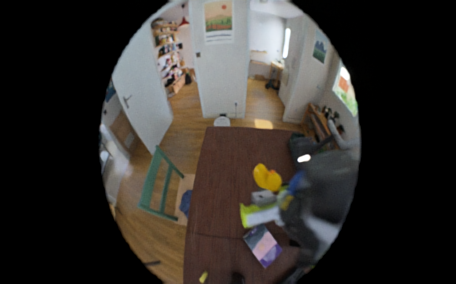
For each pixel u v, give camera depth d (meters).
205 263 0.265
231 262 0.274
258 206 0.139
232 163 0.563
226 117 1.872
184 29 2.203
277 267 0.230
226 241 0.333
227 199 0.448
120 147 1.121
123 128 1.116
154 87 1.280
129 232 0.596
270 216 0.129
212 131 0.713
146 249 0.571
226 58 1.225
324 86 1.166
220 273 0.239
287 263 0.229
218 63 1.281
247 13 0.716
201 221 0.383
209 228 0.366
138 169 1.289
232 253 0.300
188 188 0.750
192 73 3.460
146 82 1.059
